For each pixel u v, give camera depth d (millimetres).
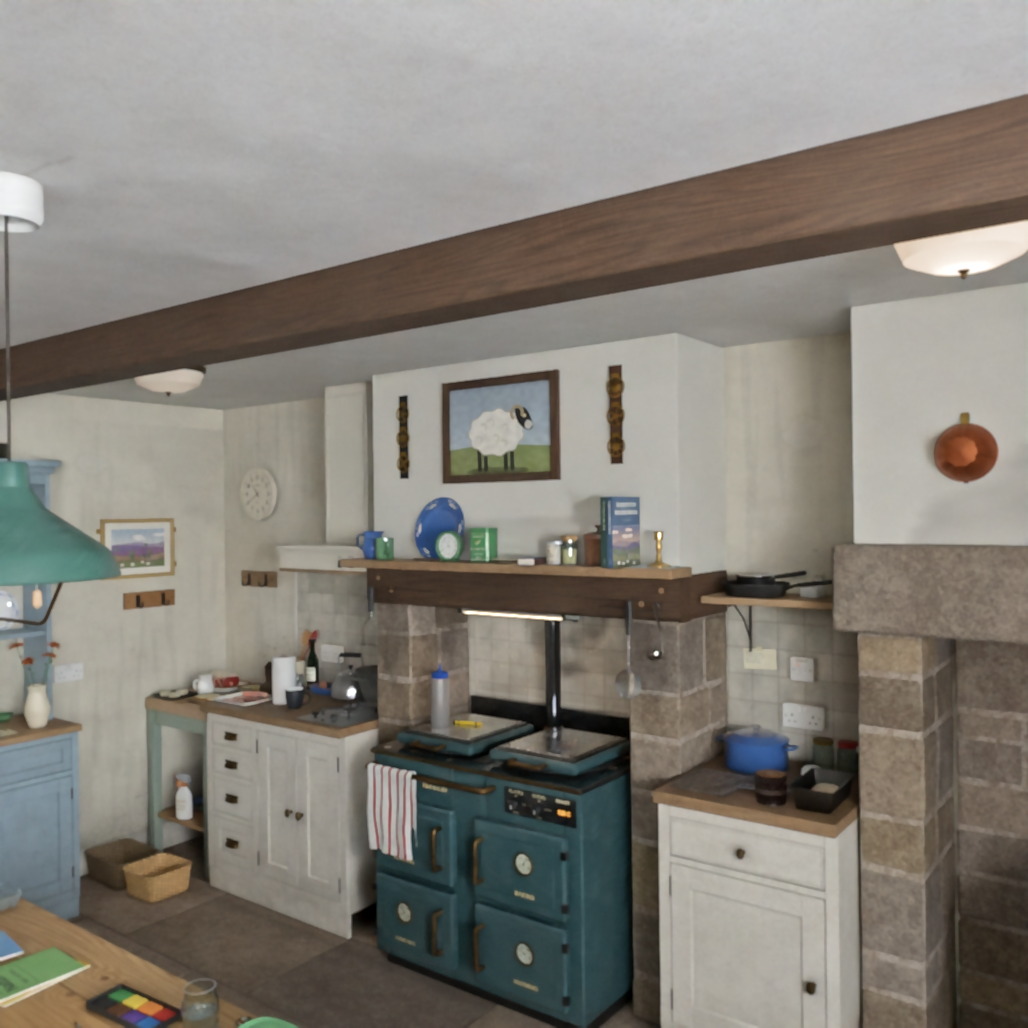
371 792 3611
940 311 2663
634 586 3254
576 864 3146
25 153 1558
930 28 1187
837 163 1544
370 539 3945
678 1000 3002
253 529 5234
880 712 2773
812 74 1309
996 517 2580
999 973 2935
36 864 4062
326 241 2082
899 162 1485
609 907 3273
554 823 3195
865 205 1517
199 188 1736
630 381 3301
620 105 1401
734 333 3237
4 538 1567
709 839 2932
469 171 1665
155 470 5041
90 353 2978
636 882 3304
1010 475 2559
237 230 1993
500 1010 3369
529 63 1265
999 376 2573
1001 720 2930
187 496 5199
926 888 2716
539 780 3236
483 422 3694
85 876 4672
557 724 3854
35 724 4135
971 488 2618
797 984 2772
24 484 1676
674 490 3200
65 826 4160
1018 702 2899
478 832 3346
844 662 3242
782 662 3377
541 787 3220
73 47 1206
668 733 3220
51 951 2265
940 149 1448
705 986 2953
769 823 2776
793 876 2769
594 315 2909
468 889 3436
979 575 2580
